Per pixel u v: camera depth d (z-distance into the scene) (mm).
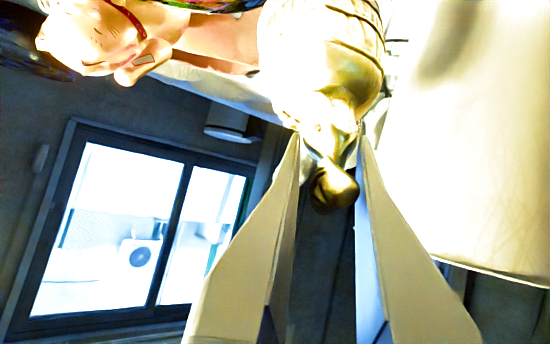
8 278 1744
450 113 314
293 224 141
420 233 292
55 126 1809
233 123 2059
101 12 312
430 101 334
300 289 3085
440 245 279
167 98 2171
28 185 1725
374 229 109
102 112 1942
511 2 324
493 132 291
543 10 315
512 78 301
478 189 280
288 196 120
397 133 358
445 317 91
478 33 328
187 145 2244
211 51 447
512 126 288
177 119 2223
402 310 93
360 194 131
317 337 3279
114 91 1973
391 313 93
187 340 93
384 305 94
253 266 104
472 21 336
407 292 96
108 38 310
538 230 264
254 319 94
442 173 299
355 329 3127
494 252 262
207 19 444
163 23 352
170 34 366
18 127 1716
